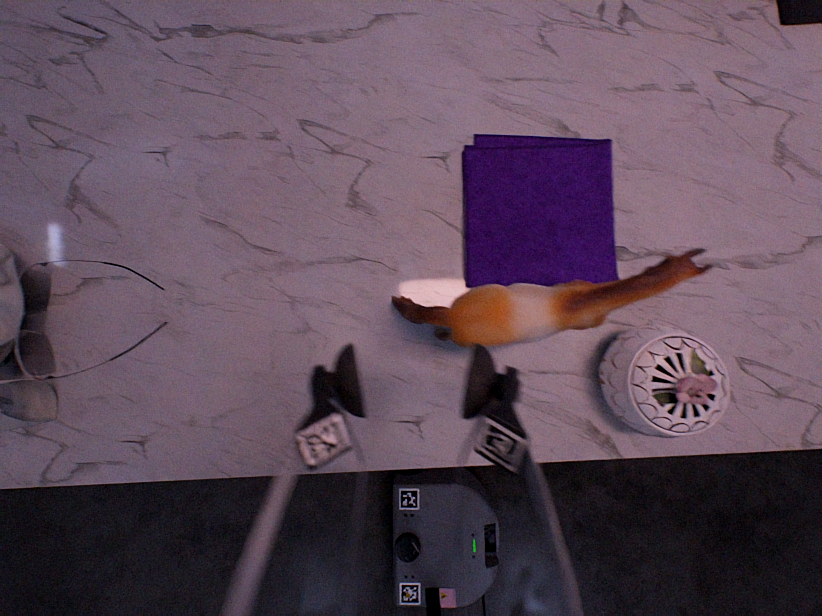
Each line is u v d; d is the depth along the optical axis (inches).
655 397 11.42
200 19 15.55
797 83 14.78
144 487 42.43
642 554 40.72
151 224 14.74
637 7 15.22
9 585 41.70
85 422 14.04
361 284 14.34
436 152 14.80
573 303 9.11
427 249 14.43
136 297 14.47
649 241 14.29
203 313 14.36
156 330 13.92
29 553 41.99
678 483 41.35
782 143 14.55
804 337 13.83
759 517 40.85
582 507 41.30
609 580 40.53
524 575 40.75
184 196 14.82
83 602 41.37
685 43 15.03
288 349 14.16
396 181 14.71
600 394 13.77
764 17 15.07
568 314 9.27
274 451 13.81
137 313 14.41
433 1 15.43
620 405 12.24
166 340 14.28
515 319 9.16
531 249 13.96
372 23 15.38
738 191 14.41
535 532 41.15
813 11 14.56
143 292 14.48
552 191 14.16
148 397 14.09
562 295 9.39
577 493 41.46
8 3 15.80
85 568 41.71
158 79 15.33
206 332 14.28
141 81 15.34
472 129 14.86
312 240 14.55
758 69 14.87
